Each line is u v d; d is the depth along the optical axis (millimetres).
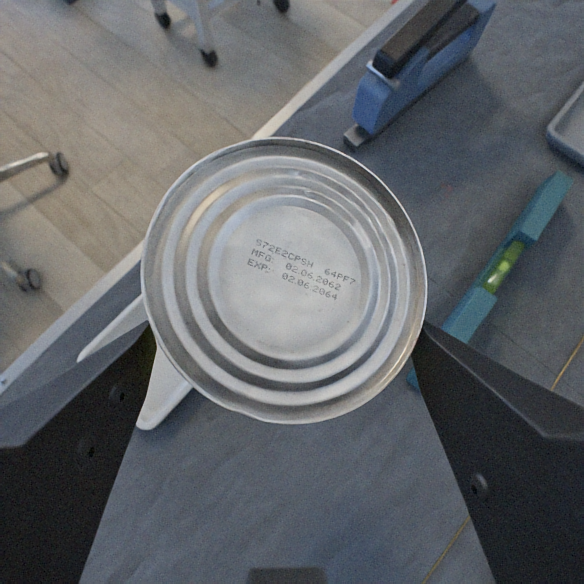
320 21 1616
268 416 104
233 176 113
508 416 81
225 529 310
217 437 329
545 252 373
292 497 316
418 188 391
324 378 109
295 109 417
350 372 111
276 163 117
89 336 352
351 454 325
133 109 1499
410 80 354
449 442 105
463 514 313
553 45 441
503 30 446
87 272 1324
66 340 351
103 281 366
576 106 413
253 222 112
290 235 114
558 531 70
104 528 310
